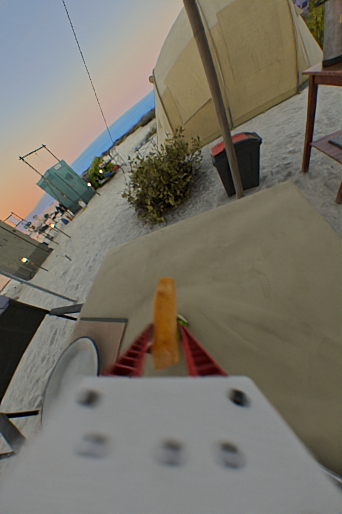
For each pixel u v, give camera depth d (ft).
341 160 2.668
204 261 1.243
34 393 4.701
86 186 23.143
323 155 3.971
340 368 0.551
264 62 6.444
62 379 1.292
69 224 20.902
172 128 9.120
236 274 1.028
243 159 4.100
